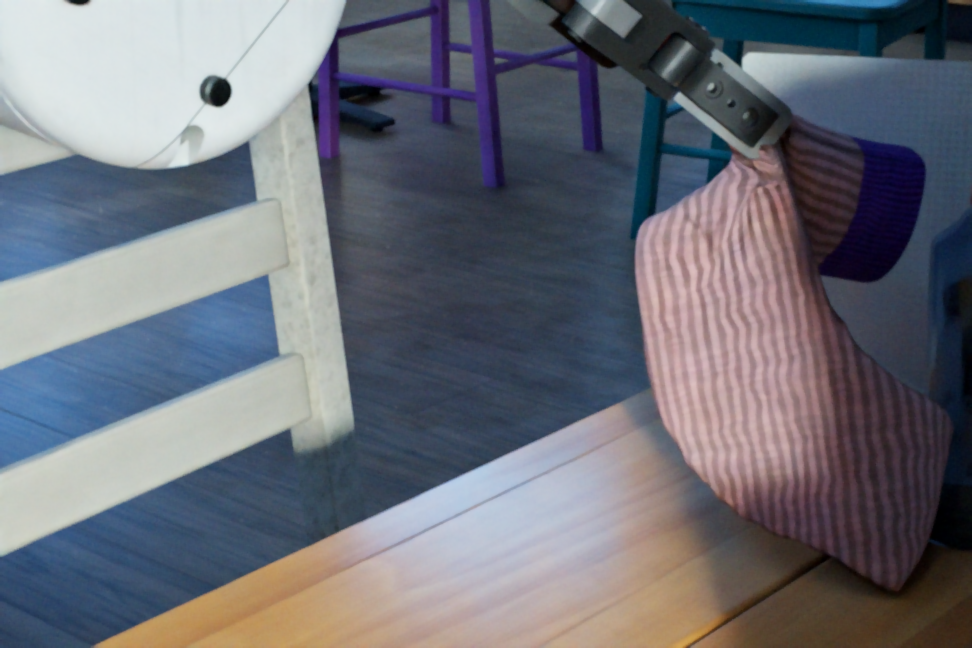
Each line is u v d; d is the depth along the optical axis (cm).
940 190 76.9
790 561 73.4
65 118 44.7
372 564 73.5
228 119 47.1
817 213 70.4
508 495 79.1
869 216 71.3
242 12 46.6
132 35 44.9
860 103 76.7
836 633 68.2
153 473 120.5
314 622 69.3
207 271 122.8
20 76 43.9
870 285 78.5
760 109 68.1
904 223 72.2
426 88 402.2
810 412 71.0
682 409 72.8
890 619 69.1
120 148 45.8
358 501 133.6
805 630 68.5
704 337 71.6
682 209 70.0
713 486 73.0
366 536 75.7
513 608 70.1
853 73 76.4
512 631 68.6
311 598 71.0
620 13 62.1
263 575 72.7
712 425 72.6
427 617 69.6
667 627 68.7
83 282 115.4
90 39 44.3
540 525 76.4
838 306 79.0
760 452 72.0
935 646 67.3
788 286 70.7
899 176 71.5
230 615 69.8
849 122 77.0
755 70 77.2
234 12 46.5
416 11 434.6
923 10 353.2
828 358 70.6
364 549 74.6
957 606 70.0
